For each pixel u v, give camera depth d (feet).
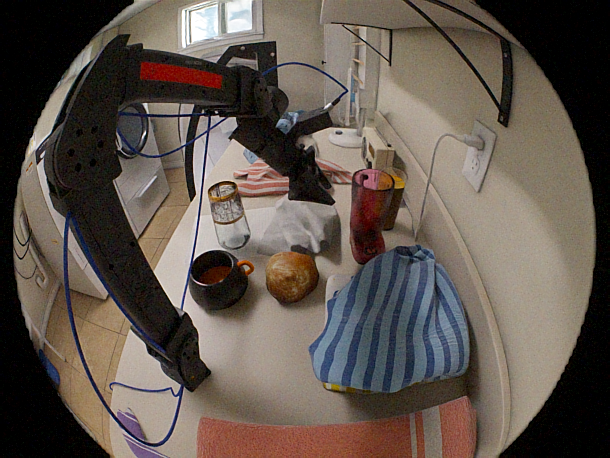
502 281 0.962
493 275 1.048
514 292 0.851
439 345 0.863
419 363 0.820
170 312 0.840
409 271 1.269
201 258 1.509
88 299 4.696
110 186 0.503
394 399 1.039
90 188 0.419
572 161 0.380
